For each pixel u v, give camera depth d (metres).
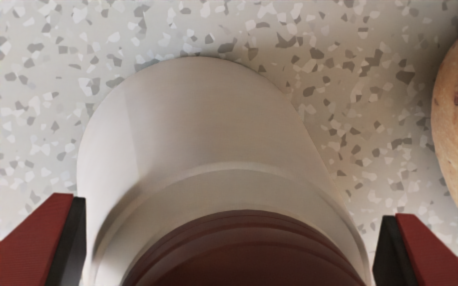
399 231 0.115
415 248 0.109
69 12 0.190
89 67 0.193
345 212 0.123
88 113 0.196
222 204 0.115
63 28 0.191
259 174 0.119
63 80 0.193
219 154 0.121
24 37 0.190
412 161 0.209
